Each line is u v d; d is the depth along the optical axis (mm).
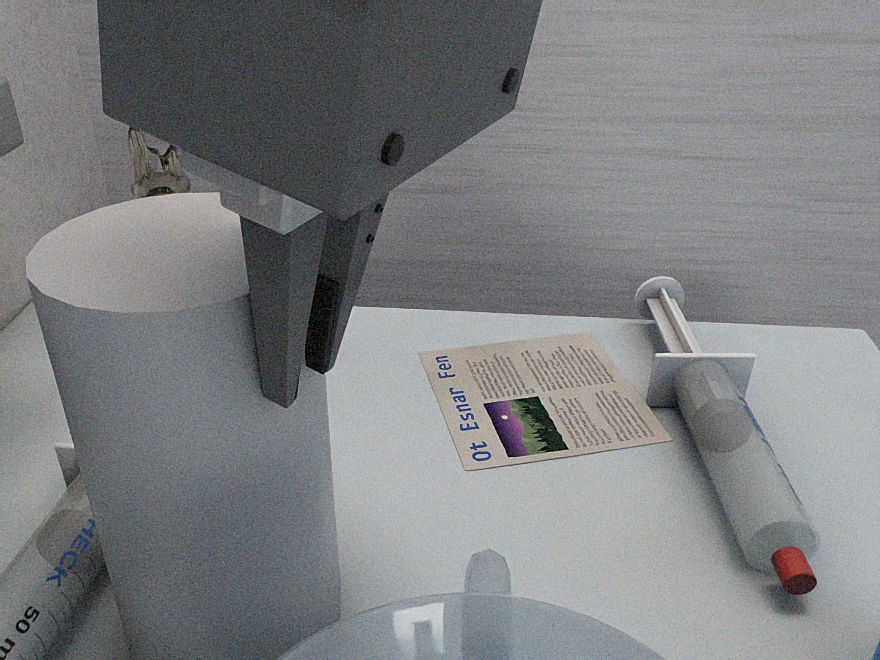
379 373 466
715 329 510
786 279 632
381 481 389
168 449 228
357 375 464
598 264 638
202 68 149
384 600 329
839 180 590
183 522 242
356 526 364
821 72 553
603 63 561
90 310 207
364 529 362
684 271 635
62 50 567
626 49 555
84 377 221
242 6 139
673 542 357
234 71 146
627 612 325
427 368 470
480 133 592
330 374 465
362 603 328
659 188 603
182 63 151
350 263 220
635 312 657
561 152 595
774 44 546
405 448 410
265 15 138
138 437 226
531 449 409
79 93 592
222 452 232
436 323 514
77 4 570
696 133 580
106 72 160
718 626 320
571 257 637
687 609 327
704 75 560
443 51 157
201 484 235
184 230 247
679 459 404
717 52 552
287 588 272
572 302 657
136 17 151
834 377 466
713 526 365
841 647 313
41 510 372
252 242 189
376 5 129
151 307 207
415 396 447
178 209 260
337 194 148
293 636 284
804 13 536
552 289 652
